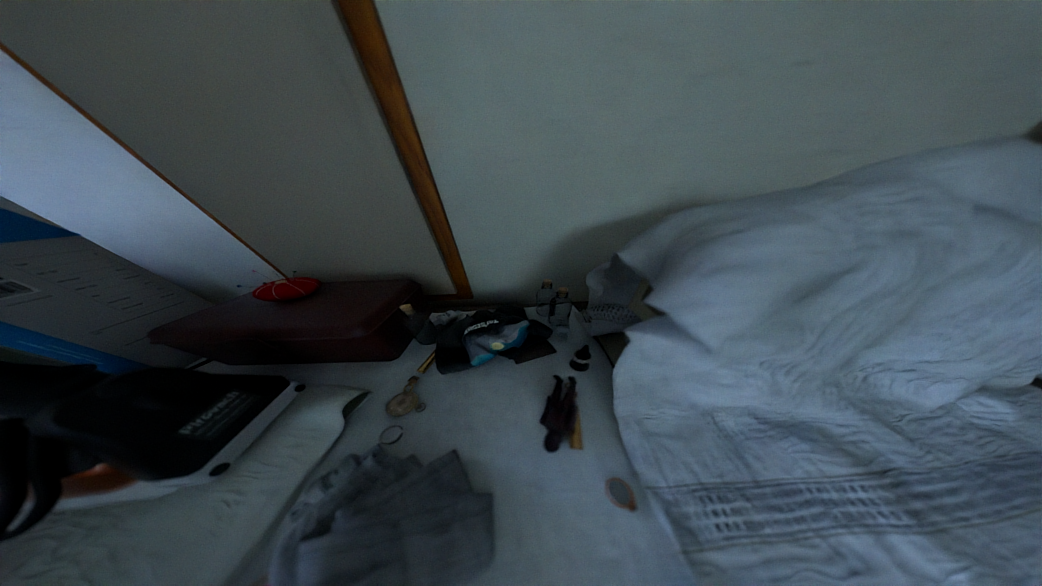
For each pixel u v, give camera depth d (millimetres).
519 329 269
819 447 171
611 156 312
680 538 132
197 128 253
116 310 260
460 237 408
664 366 184
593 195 354
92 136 277
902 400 199
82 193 328
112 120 245
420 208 337
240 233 358
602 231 407
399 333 303
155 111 240
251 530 148
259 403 208
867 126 293
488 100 262
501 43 228
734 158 319
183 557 139
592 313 313
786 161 324
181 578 131
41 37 199
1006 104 280
